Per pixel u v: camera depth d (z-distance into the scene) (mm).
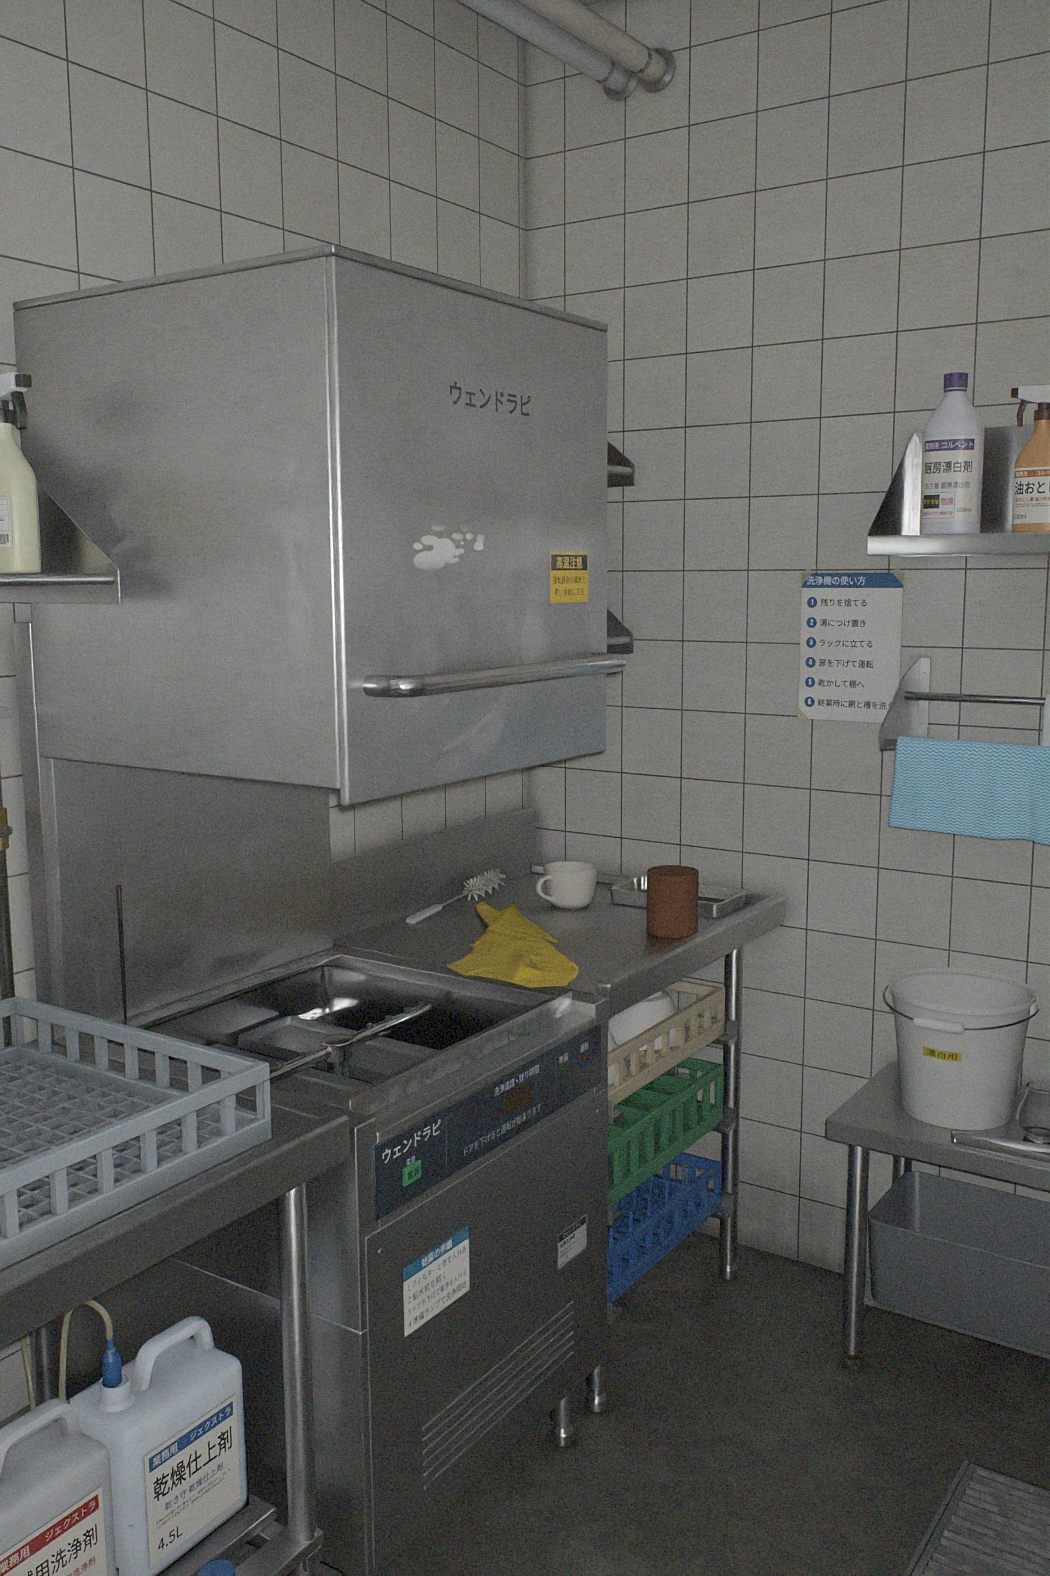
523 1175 2071
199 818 2253
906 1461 2310
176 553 1777
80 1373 2131
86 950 2082
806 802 2831
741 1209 3045
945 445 2426
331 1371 1813
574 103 2917
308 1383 1756
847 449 2686
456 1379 1963
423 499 1744
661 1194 2911
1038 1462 2306
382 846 2757
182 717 1811
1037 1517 2185
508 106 2929
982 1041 2400
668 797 3011
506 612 1921
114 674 1876
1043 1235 2610
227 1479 1804
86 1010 2091
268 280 1629
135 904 2155
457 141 2793
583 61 2695
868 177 2594
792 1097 2938
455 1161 1913
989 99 2458
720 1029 2797
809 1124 2924
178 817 2215
